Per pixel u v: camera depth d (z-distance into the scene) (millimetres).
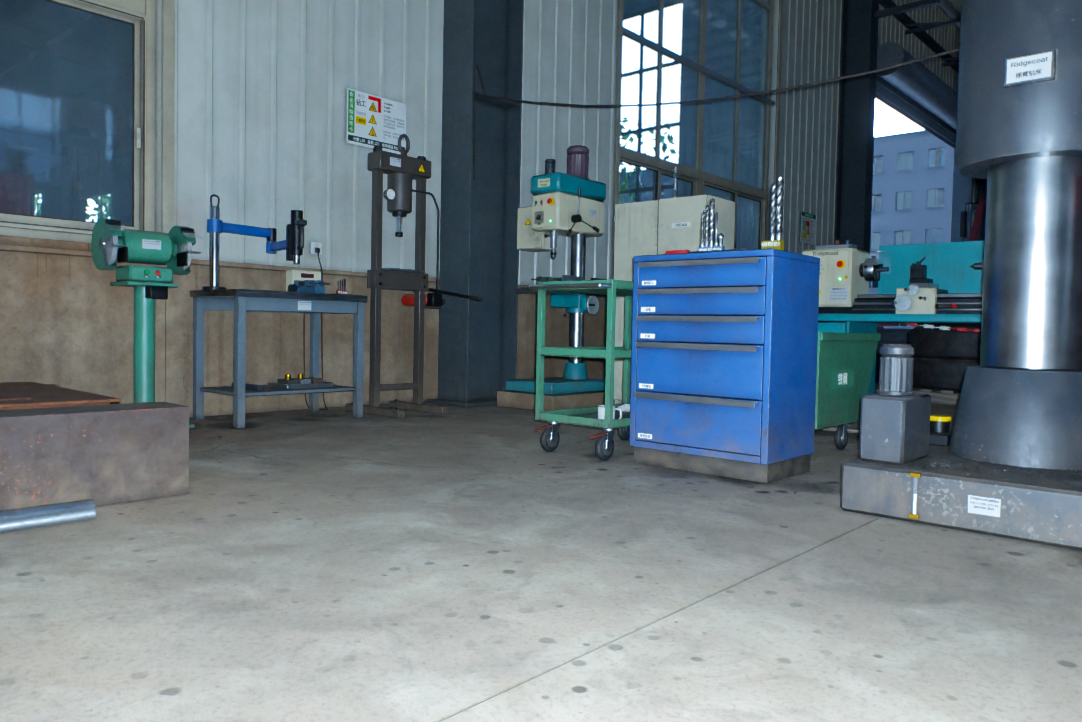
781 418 3300
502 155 6546
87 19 4722
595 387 6233
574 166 6267
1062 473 2602
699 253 3408
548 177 6018
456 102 6165
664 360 3538
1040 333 2784
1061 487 2380
